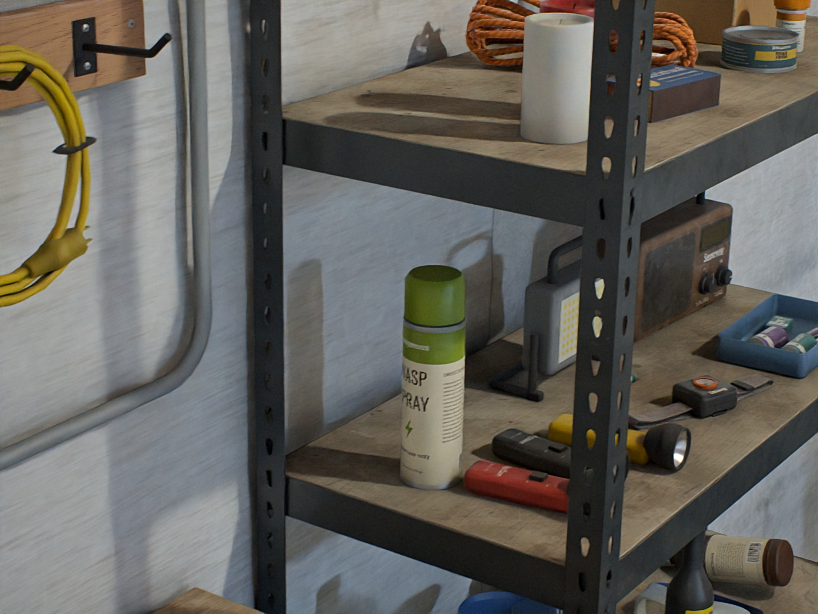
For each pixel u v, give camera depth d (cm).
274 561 195.3
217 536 191.2
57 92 144.5
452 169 167.4
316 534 207.6
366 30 194.8
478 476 186.4
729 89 193.0
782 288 319.1
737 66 202.4
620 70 153.6
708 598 223.0
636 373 220.7
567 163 162.7
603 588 171.3
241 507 194.1
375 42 196.7
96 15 155.7
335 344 202.9
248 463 193.8
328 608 213.7
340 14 190.3
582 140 170.0
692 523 188.3
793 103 187.6
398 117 178.4
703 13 215.6
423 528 182.0
